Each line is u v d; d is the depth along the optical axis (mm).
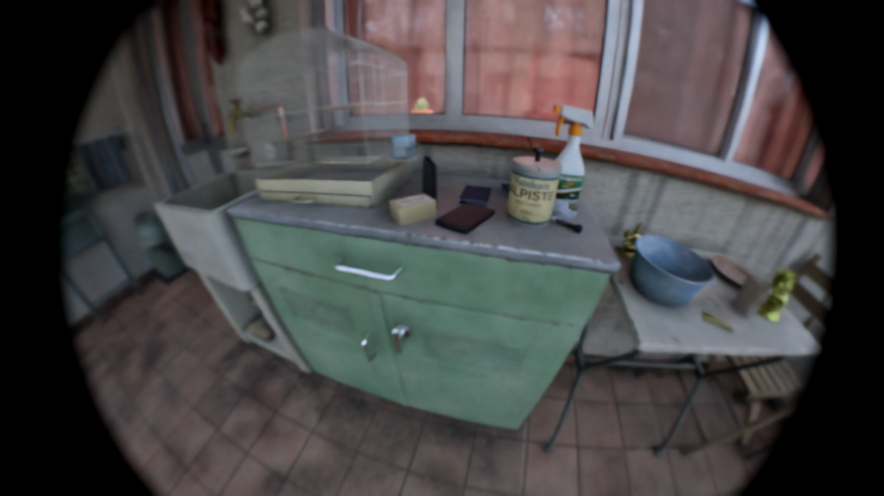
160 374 787
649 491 516
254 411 772
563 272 384
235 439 654
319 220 461
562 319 437
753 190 461
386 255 461
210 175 1367
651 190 594
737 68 410
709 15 370
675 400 791
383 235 432
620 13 474
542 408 866
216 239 545
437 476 656
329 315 631
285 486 560
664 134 595
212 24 549
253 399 816
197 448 576
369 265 487
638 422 748
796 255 490
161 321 1067
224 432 664
